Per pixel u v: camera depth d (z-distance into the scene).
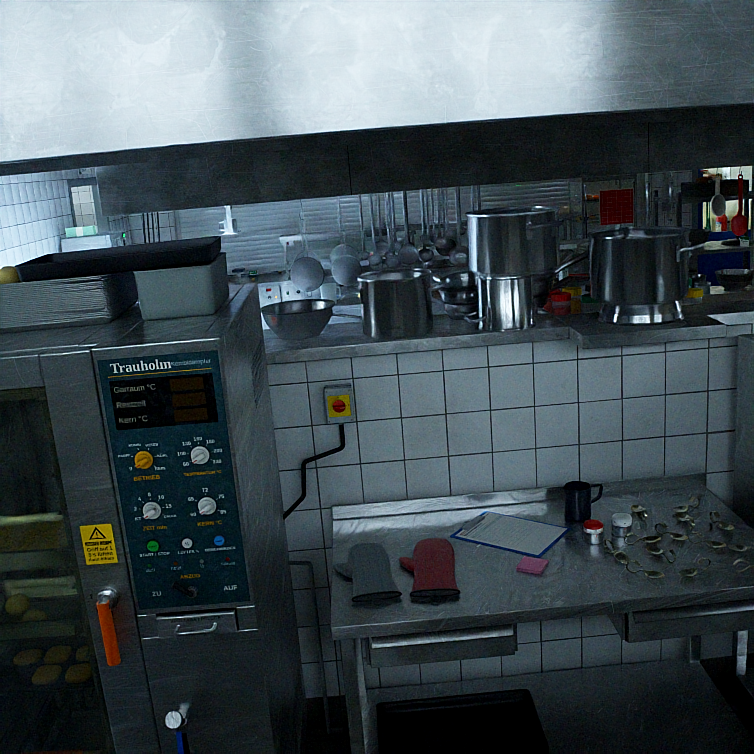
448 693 3.037
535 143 2.778
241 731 2.121
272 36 1.379
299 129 1.417
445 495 2.966
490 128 2.644
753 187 7.566
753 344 2.678
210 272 2.132
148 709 2.094
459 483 2.957
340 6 1.371
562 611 2.275
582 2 1.383
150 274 2.115
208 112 1.405
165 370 1.883
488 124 2.641
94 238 7.000
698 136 2.791
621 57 1.407
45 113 1.395
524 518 2.833
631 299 2.682
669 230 2.854
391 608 2.335
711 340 2.864
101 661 2.056
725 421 2.938
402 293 2.745
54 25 1.361
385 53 1.392
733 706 3.098
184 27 1.370
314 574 3.022
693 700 2.873
